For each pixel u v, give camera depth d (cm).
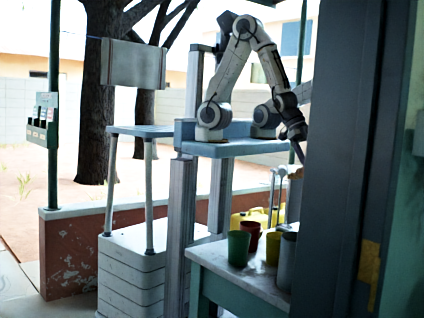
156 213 280.2
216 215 183.4
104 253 183.7
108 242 180.9
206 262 125.2
